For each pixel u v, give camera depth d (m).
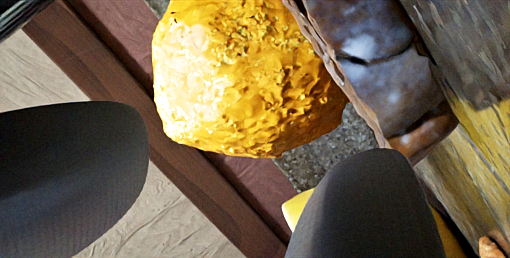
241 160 0.864
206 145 0.369
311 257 0.097
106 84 0.739
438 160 0.379
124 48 0.731
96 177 0.140
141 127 0.148
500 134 0.195
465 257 0.566
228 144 0.363
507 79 0.153
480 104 0.195
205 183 0.857
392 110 0.215
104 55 0.721
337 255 0.096
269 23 0.355
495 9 0.130
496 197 0.274
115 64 0.730
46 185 0.136
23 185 0.134
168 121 0.366
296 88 0.357
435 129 0.220
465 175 0.314
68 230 0.141
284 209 0.576
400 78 0.213
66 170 0.137
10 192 0.133
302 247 0.099
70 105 0.144
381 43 0.211
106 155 0.141
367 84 0.213
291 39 0.356
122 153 0.143
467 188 0.337
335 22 0.208
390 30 0.210
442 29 0.181
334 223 0.099
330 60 0.253
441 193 0.510
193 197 0.862
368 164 0.106
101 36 0.715
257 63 0.352
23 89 0.721
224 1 0.357
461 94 0.211
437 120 0.220
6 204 0.133
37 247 0.139
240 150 0.367
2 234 0.133
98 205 0.143
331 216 0.100
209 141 0.365
